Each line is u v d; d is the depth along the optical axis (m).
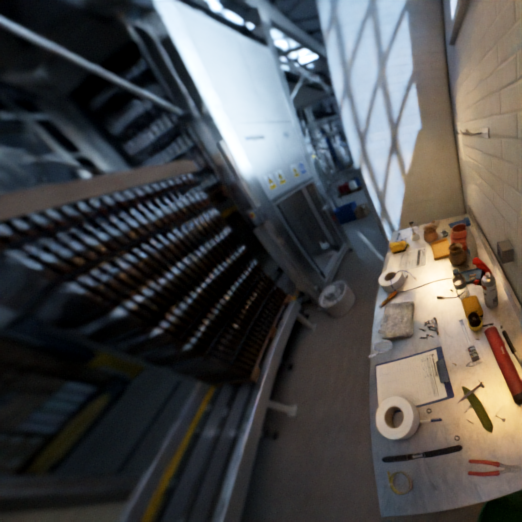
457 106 1.044
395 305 0.846
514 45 0.263
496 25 0.276
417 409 0.514
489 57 0.386
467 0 0.318
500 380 0.618
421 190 1.674
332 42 0.530
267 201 1.024
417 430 0.462
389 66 0.856
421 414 0.509
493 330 0.727
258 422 0.486
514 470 0.367
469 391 0.557
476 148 0.851
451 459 0.398
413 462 0.374
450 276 1.048
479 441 0.450
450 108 1.278
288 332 1.182
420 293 0.954
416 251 1.247
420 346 0.722
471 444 0.441
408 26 0.681
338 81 0.753
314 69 1.704
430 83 1.075
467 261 1.143
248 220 0.940
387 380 0.590
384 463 0.351
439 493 0.305
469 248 1.082
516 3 0.181
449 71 1.009
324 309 1.686
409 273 1.050
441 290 0.969
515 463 0.392
